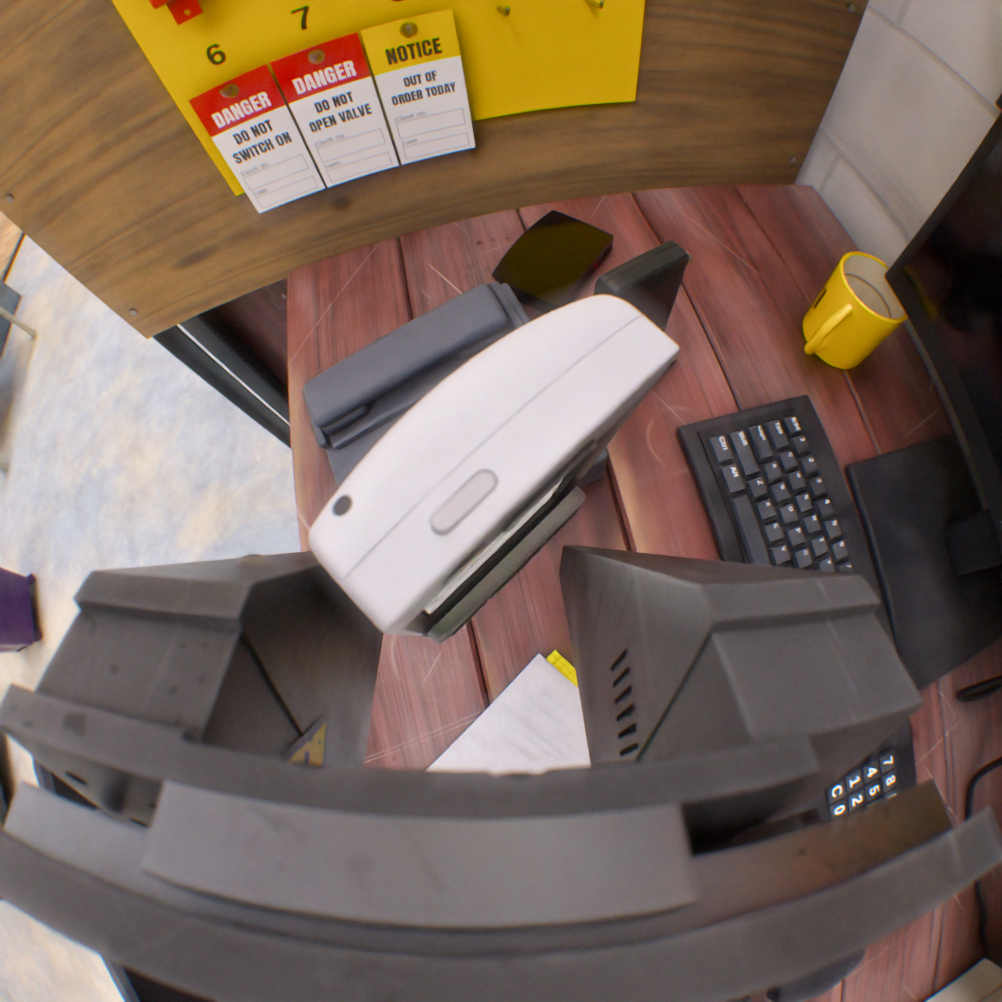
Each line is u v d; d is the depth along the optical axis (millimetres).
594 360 65
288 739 56
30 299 1697
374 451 63
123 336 1472
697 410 404
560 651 365
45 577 1248
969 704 304
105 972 837
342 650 84
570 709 342
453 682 365
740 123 411
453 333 360
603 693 90
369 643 107
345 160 383
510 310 375
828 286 351
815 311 381
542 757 337
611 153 453
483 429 60
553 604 374
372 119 347
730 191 471
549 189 497
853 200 431
